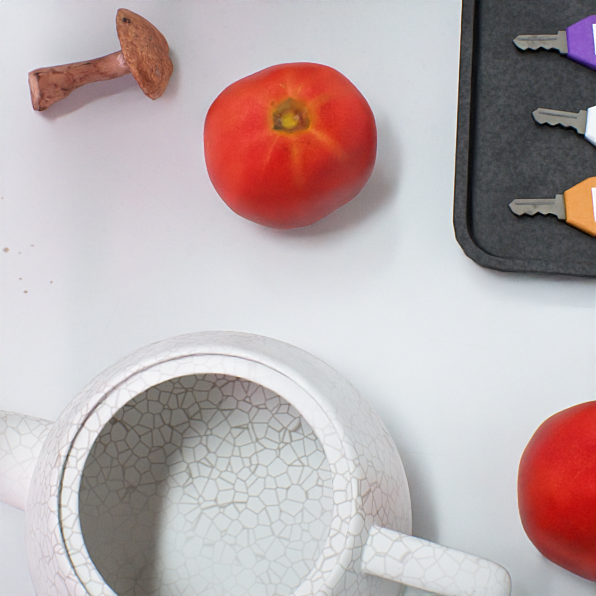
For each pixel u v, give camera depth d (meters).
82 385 0.550
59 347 0.556
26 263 0.569
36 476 0.478
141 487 0.528
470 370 0.548
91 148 0.587
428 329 0.555
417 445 0.538
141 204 0.577
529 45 0.591
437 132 0.585
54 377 0.552
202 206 0.576
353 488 0.449
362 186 0.545
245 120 0.527
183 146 0.586
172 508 0.526
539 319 0.555
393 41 0.601
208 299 0.561
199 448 0.532
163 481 0.529
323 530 0.519
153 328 0.558
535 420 0.541
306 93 0.530
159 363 0.470
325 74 0.536
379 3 0.608
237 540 0.521
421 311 0.557
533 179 0.574
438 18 0.604
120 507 0.526
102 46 0.604
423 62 0.597
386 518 0.464
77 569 0.448
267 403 0.532
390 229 0.570
